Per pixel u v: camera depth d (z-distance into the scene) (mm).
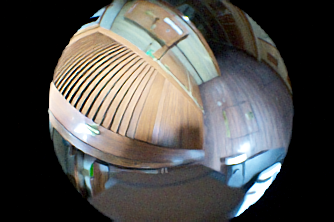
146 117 227
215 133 679
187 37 562
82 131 67
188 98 556
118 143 135
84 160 221
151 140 217
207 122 812
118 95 176
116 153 121
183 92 516
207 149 655
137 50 268
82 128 69
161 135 256
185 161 322
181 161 300
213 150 602
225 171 387
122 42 193
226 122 635
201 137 562
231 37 585
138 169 153
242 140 421
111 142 122
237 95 629
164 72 400
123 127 164
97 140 95
